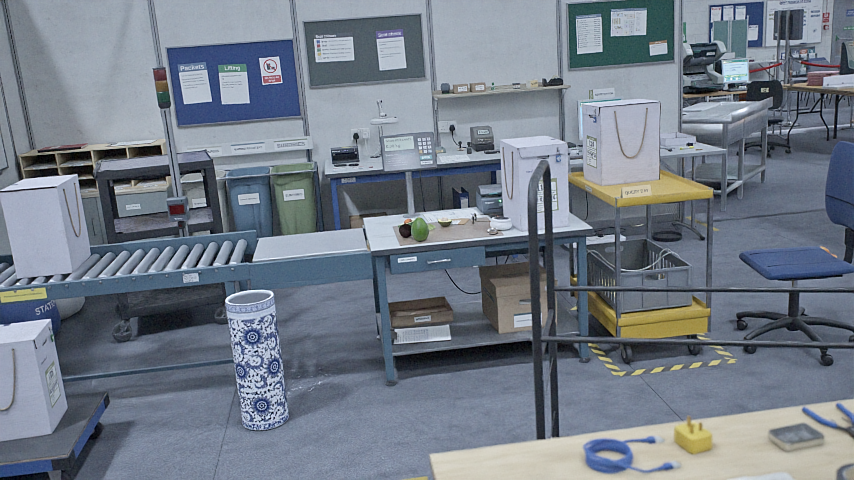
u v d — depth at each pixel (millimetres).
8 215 3655
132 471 3340
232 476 3244
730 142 6993
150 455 3464
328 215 6445
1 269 3966
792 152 9753
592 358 4141
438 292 5390
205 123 6124
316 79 6158
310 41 6085
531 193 2257
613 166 4216
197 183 5770
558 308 4433
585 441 1661
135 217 5225
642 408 3566
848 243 4034
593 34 6358
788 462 1530
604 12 6328
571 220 4088
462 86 6188
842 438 1601
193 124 6113
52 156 6013
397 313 4529
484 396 3796
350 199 6437
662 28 6421
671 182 4194
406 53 6201
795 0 16654
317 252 3815
